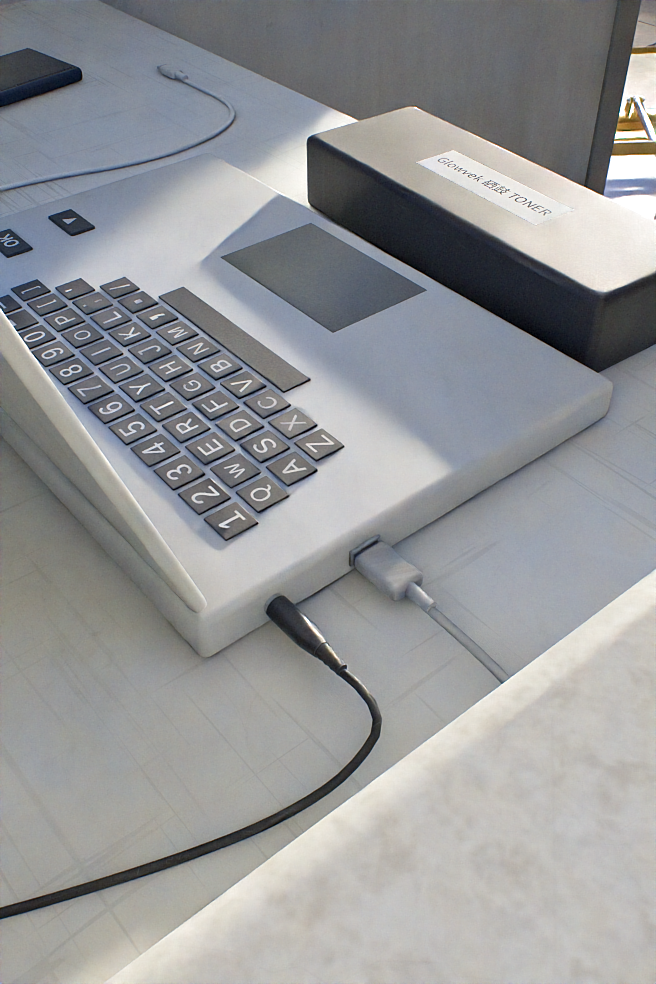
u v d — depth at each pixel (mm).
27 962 285
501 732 92
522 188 557
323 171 615
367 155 592
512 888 81
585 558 406
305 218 583
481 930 78
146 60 860
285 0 1212
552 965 76
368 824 85
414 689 357
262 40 1221
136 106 779
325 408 444
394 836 84
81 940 290
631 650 99
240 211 590
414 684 358
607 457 454
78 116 764
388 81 1388
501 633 376
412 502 399
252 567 370
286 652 370
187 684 359
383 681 360
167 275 533
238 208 593
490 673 362
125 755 337
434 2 1367
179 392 451
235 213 588
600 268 490
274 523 388
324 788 320
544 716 93
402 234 574
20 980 281
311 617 383
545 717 93
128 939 290
